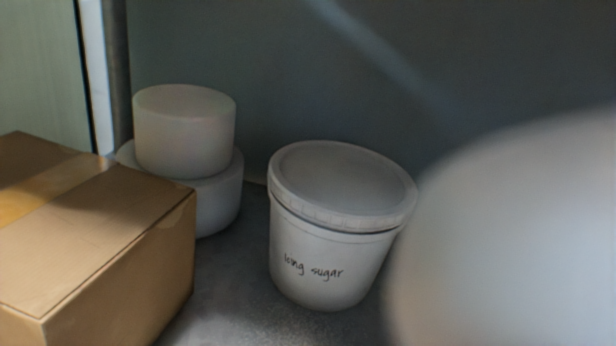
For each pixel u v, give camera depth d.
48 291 0.283
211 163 0.576
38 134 0.736
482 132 0.685
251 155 0.822
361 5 0.638
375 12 0.638
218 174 0.597
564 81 0.618
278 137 0.787
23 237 0.325
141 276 0.371
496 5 0.592
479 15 0.604
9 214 0.345
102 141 0.903
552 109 0.641
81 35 0.788
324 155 0.546
